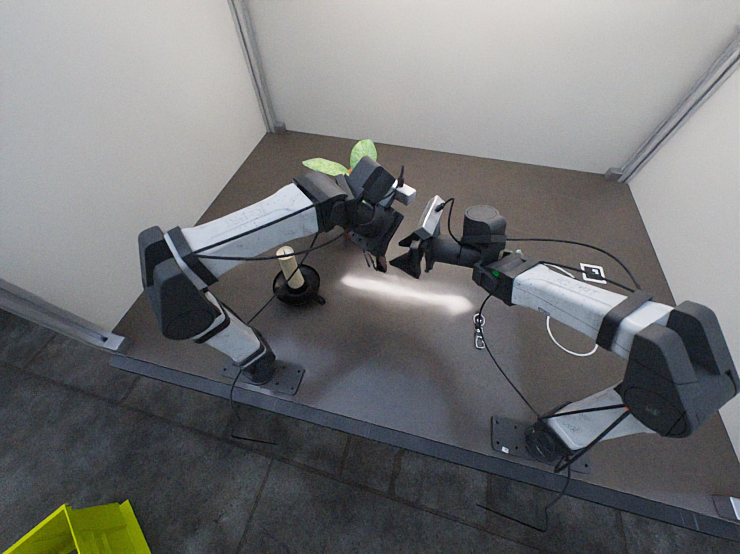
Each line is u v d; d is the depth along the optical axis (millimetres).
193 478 1160
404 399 671
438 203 535
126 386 1356
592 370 707
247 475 1165
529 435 604
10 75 494
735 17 726
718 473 592
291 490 1138
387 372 705
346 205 414
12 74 496
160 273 307
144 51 703
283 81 1127
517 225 976
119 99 670
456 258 558
